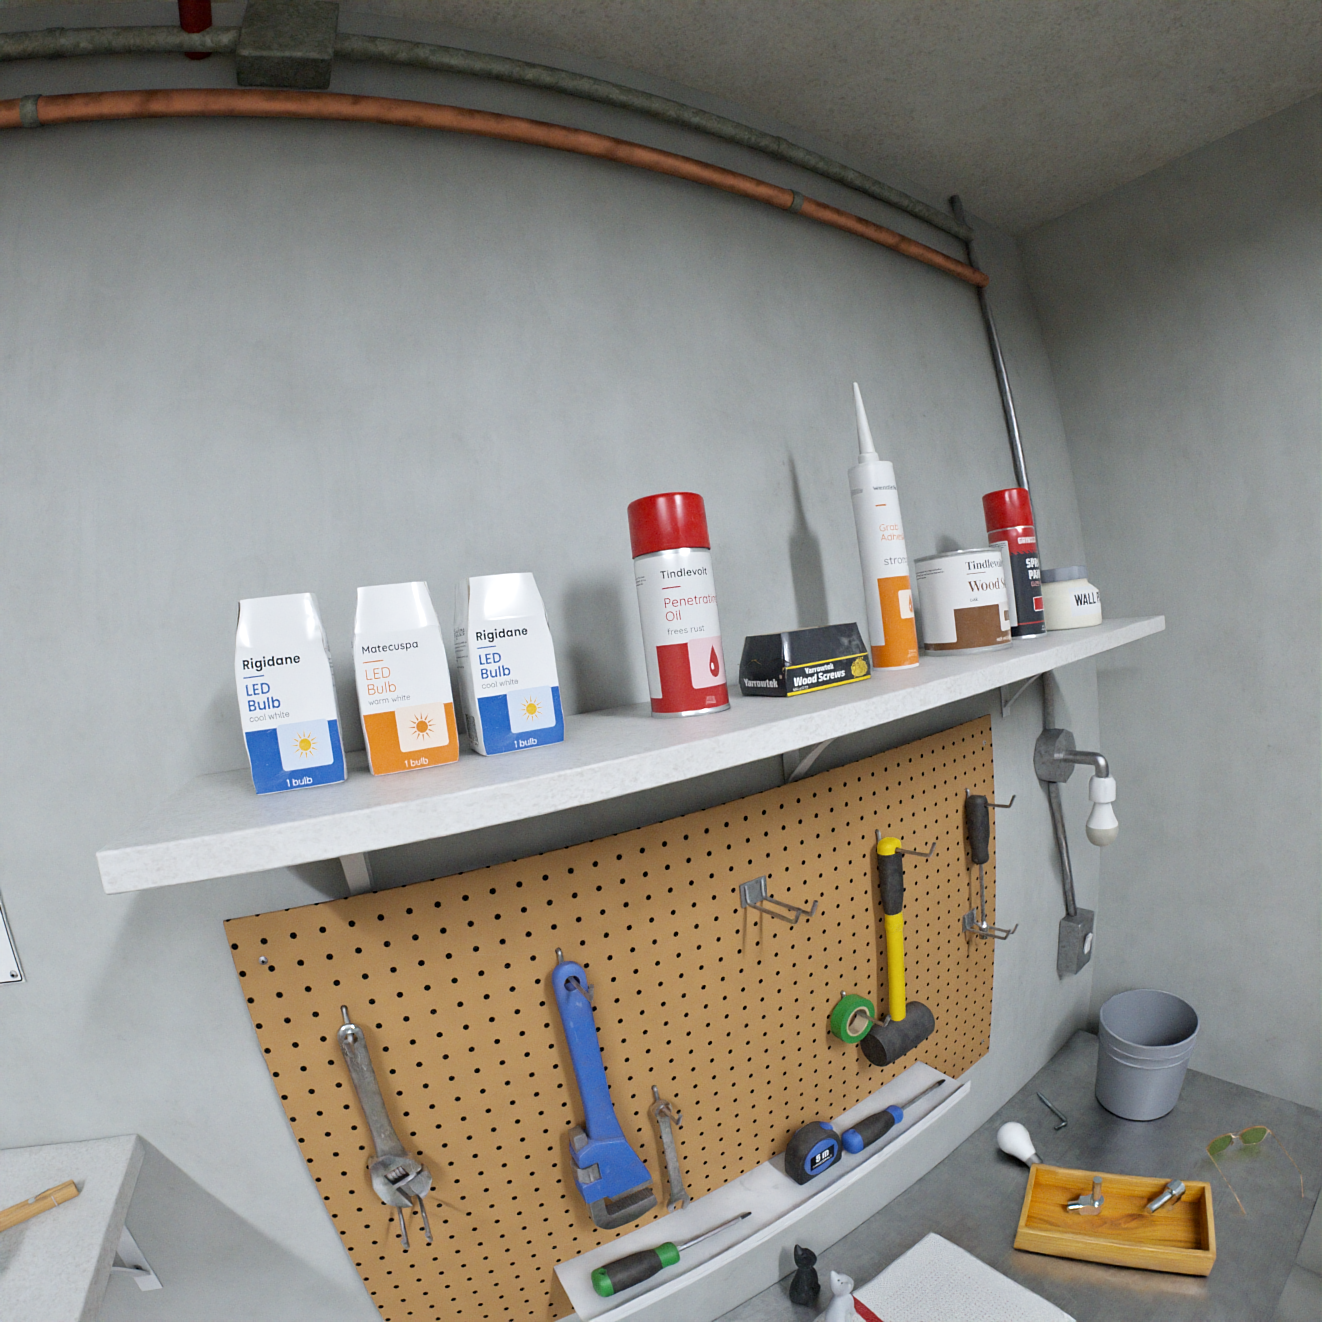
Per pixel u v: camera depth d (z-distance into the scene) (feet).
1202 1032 2.925
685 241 2.242
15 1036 1.093
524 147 1.931
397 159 1.714
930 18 1.852
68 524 1.282
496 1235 1.624
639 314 2.127
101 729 1.314
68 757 1.265
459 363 1.817
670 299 2.194
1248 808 2.785
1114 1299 1.624
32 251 1.179
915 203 2.837
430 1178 1.476
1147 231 2.813
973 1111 3.007
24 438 1.212
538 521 1.925
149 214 1.347
